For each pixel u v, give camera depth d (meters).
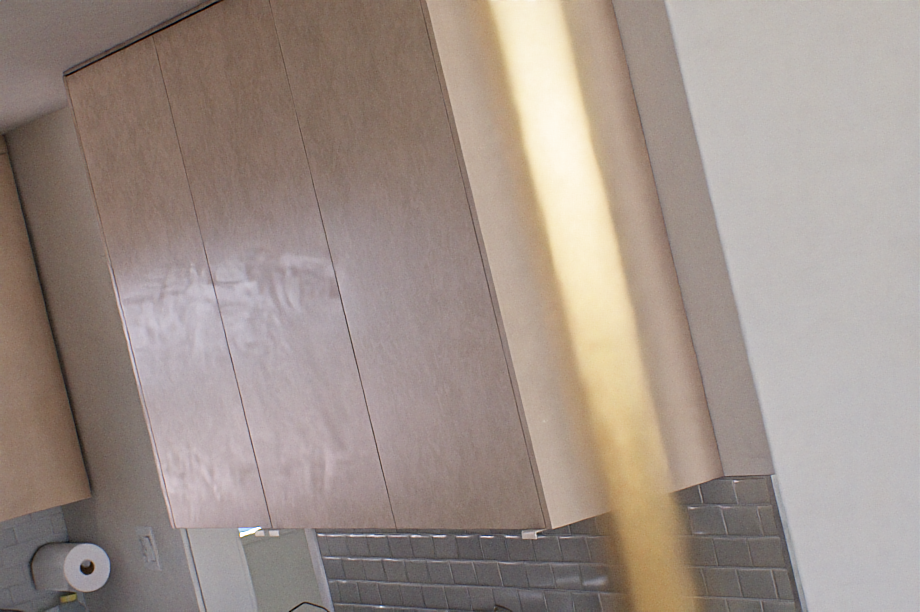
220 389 5.097
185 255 5.098
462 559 5.068
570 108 0.364
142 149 5.171
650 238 4.147
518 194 0.369
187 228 5.057
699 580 4.303
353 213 4.391
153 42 4.994
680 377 4.153
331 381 4.626
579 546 4.637
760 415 4.048
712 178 4.030
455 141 4.016
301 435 4.799
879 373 4.146
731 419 4.123
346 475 4.662
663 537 0.366
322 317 4.598
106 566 6.884
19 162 6.869
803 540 4.056
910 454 4.162
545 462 4.029
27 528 7.169
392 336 4.367
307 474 4.816
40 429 6.874
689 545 4.306
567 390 0.368
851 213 4.145
